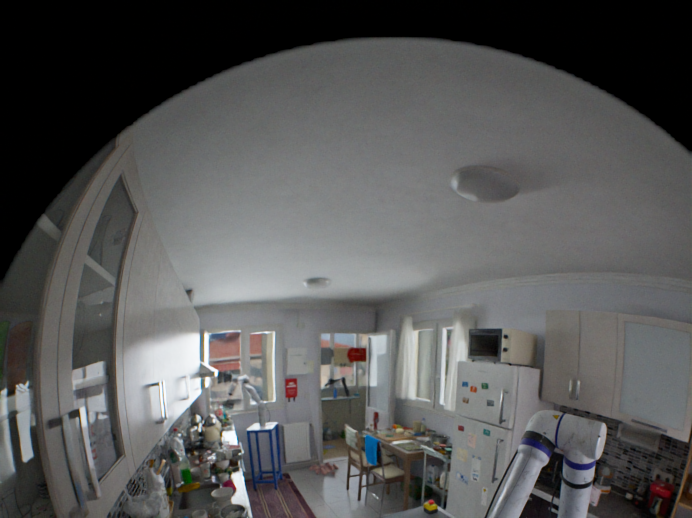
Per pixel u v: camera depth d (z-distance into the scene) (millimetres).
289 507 3544
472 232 1458
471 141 548
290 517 3320
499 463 2209
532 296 2255
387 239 1691
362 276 2687
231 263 1812
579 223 979
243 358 3878
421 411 4072
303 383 4448
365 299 3907
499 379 2066
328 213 1241
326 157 683
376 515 3468
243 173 668
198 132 267
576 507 939
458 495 2680
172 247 1167
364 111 398
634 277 1346
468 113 375
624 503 1750
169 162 361
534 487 2024
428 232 1537
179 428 2731
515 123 372
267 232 1380
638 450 1729
